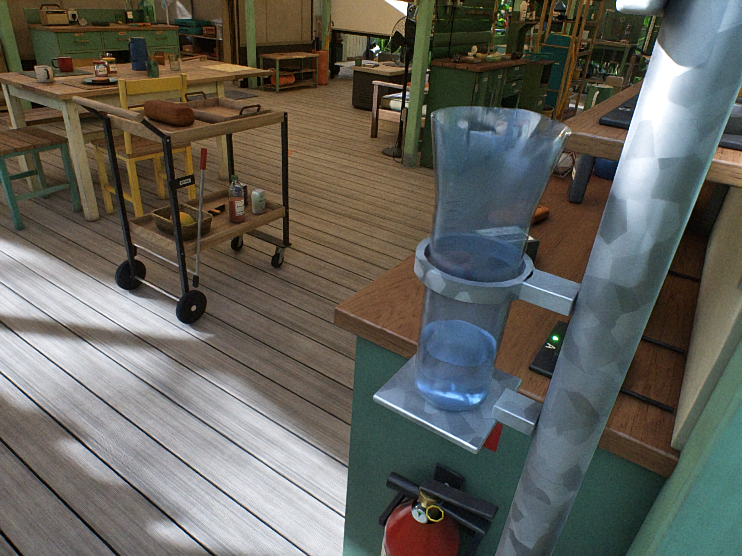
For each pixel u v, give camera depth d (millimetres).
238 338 2108
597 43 7917
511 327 713
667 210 243
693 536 463
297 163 4235
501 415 355
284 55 6922
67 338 2029
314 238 2995
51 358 1918
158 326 2142
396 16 7308
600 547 636
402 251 2924
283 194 2459
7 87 2962
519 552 385
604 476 593
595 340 286
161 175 3256
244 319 2229
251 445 1625
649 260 257
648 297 269
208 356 1994
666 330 733
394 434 777
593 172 1397
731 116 463
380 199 3632
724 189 1017
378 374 746
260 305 2335
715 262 763
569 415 315
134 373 1881
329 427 1715
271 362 1989
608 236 265
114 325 2126
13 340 1994
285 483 1509
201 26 8618
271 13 7093
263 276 2567
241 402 1789
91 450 1571
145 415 1704
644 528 562
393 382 387
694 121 223
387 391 378
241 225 2267
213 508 1420
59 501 1403
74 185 3018
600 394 301
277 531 1380
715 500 438
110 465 1521
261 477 1522
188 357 1981
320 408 1799
